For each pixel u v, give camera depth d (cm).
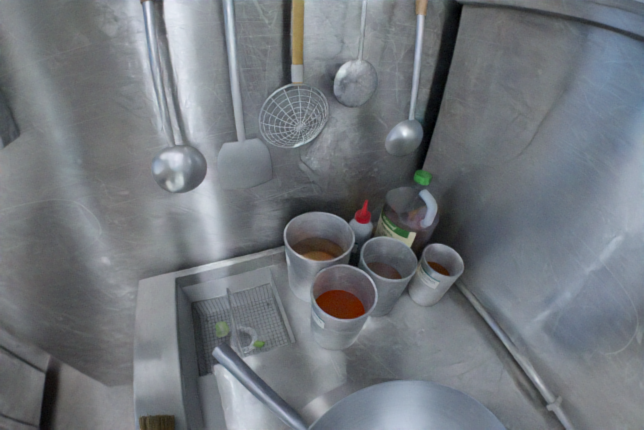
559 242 37.4
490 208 52.9
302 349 53.4
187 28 32.5
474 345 53.0
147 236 54.8
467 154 55.9
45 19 20.5
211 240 63.5
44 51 23.4
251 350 67.9
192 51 35.3
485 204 54.1
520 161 42.8
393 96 56.0
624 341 24.0
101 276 55.6
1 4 14.7
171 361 44.0
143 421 30.1
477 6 38.9
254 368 49.3
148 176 46.2
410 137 52.1
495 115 45.5
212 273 64.7
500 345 52.2
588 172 29.7
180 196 52.2
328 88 49.3
